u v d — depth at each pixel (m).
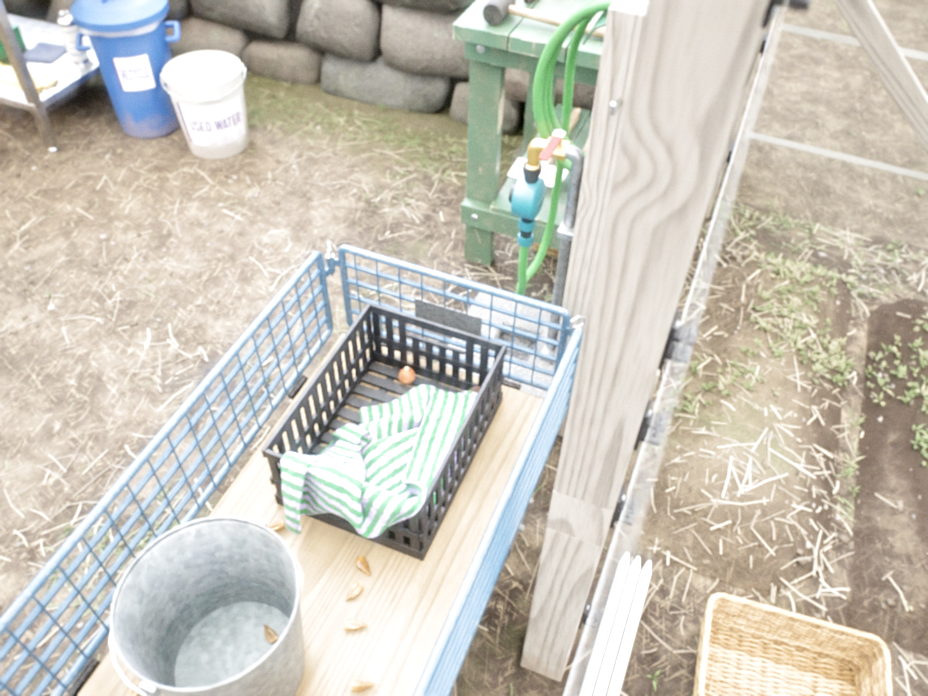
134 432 1.979
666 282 0.780
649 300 0.804
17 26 2.942
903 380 2.086
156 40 2.708
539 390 1.779
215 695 0.987
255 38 3.262
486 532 1.127
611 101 1.317
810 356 2.113
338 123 3.023
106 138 2.922
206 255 2.464
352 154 2.880
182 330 2.229
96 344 2.187
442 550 1.368
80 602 1.661
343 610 1.287
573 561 1.222
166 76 2.699
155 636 1.136
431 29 2.835
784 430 1.925
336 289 2.367
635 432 0.955
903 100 2.181
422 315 1.609
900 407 2.024
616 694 1.537
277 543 1.107
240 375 2.120
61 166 2.789
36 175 2.748
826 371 2.127
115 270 2.406
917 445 1.911
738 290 2.319
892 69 2.137
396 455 1.461
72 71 2.870
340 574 1.332
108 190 2.694
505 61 1.911
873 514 1.831
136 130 2.894
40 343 2.185
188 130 2.763
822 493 1.872
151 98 2.812
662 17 0.605
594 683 1.570
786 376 2.052
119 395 2.061
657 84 0.644
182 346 2.189
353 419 1.549
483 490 1.456
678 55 0.621
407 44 2.891
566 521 1.151
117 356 2.158
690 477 1.857
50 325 2.235
